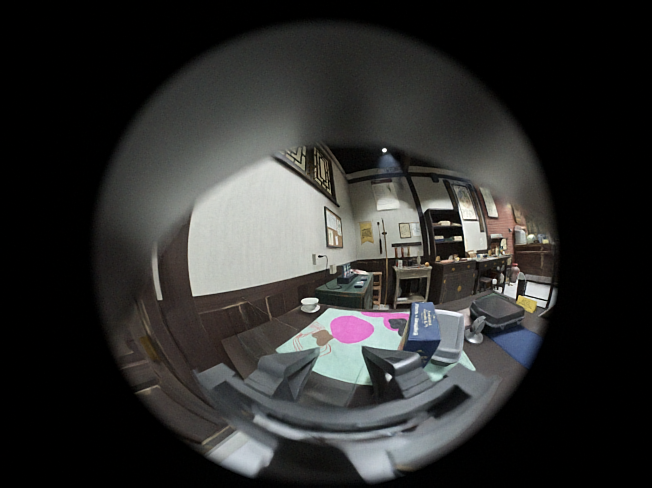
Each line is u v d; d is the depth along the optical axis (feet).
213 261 0.856
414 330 0.242
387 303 6.191
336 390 0.333
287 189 2.037
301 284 2.314
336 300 2.266
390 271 6.211
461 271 2.356
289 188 2.089
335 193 4.641
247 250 1.322
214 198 0.793
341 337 1.050
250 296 1.278
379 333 0.991
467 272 2.054
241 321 1.045
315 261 2.693
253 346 0.756
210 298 0.735
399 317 1.199
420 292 4.909
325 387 0.371
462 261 2.362
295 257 2.220
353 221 7.209
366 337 0.981
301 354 0.214
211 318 0.661
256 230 1.461
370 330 1.102
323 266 3.209
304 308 1.896
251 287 1.320
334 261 3.921
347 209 6.128
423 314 0.308
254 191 1.364
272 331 1.145
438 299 3.175
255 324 1.231
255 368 0.451
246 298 1.214
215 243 0.888
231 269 1.080
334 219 4.085
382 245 6.474
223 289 0.932
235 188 1.055
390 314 1.359
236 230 1.164
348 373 0.504
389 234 6.231
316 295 2.507
